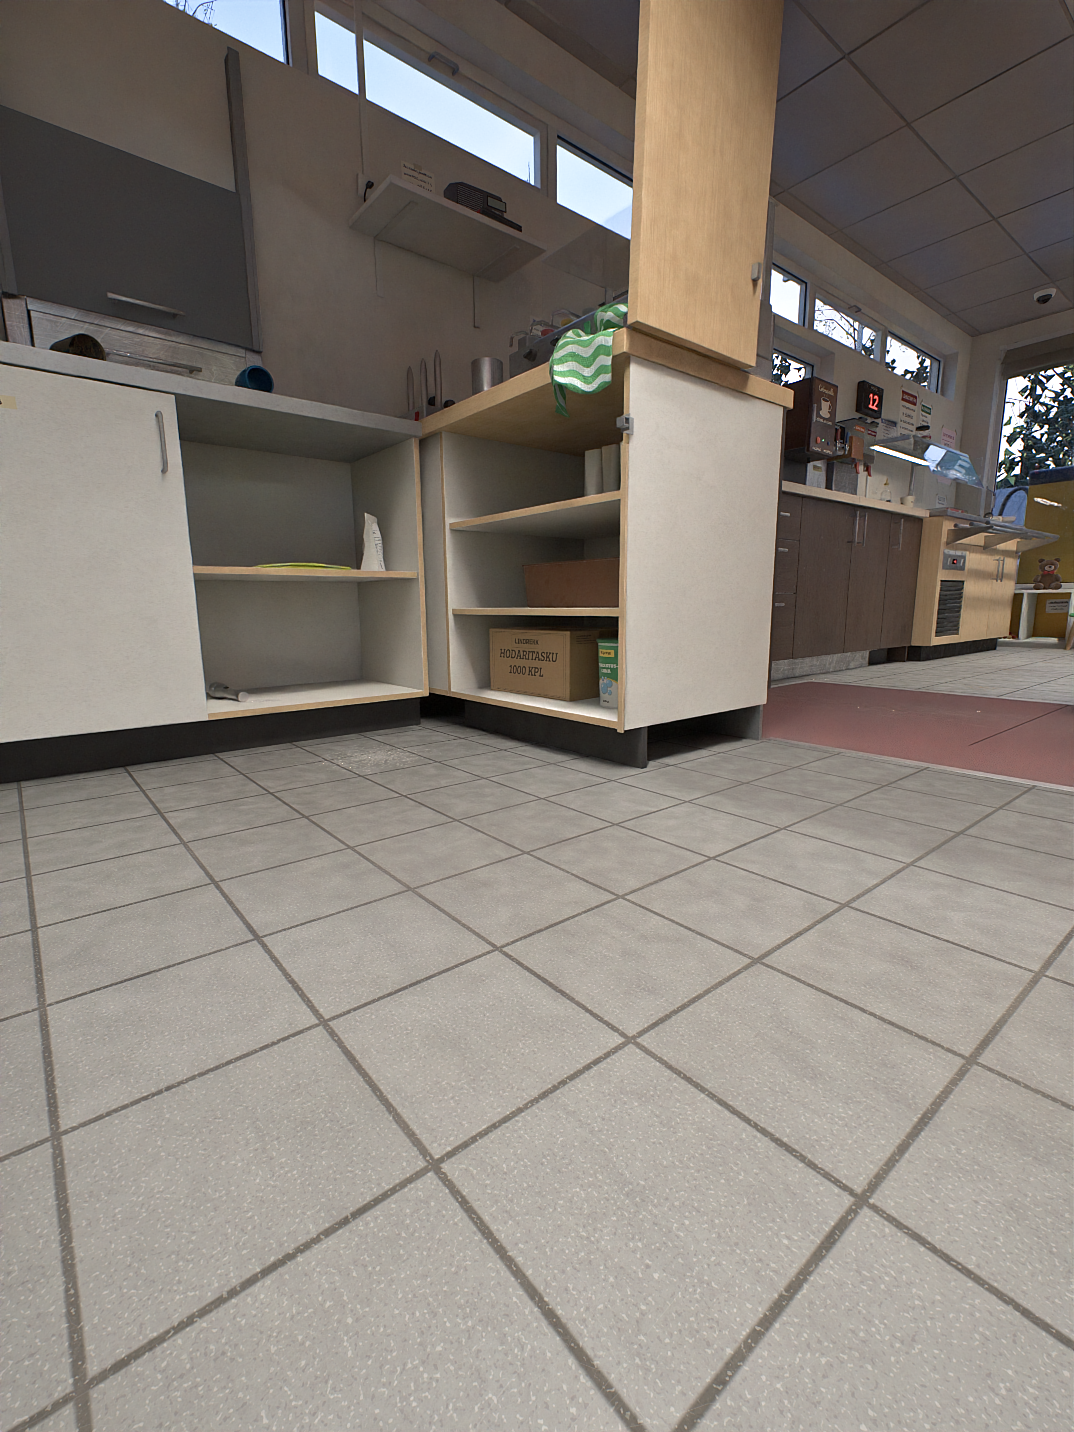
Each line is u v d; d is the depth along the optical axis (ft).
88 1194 1.401
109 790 4.475
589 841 3.427
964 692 8.777
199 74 5.945
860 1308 1.161
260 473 6.657
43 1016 2.010
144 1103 1.653
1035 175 10.941
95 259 5.521
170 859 3.242
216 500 6.433
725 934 2.457
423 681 6.545
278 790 4.432
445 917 2.611
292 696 6.234
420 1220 1.331
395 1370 1.074
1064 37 8.284
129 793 4.398
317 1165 1.464
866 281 13.785
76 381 4.444
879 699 8.234
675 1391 1.042
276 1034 1.911
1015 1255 1.253
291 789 4.453
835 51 8.426
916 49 8.417
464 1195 1.386
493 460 6.494
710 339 4.573
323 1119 1.594
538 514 5.299
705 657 5.227
